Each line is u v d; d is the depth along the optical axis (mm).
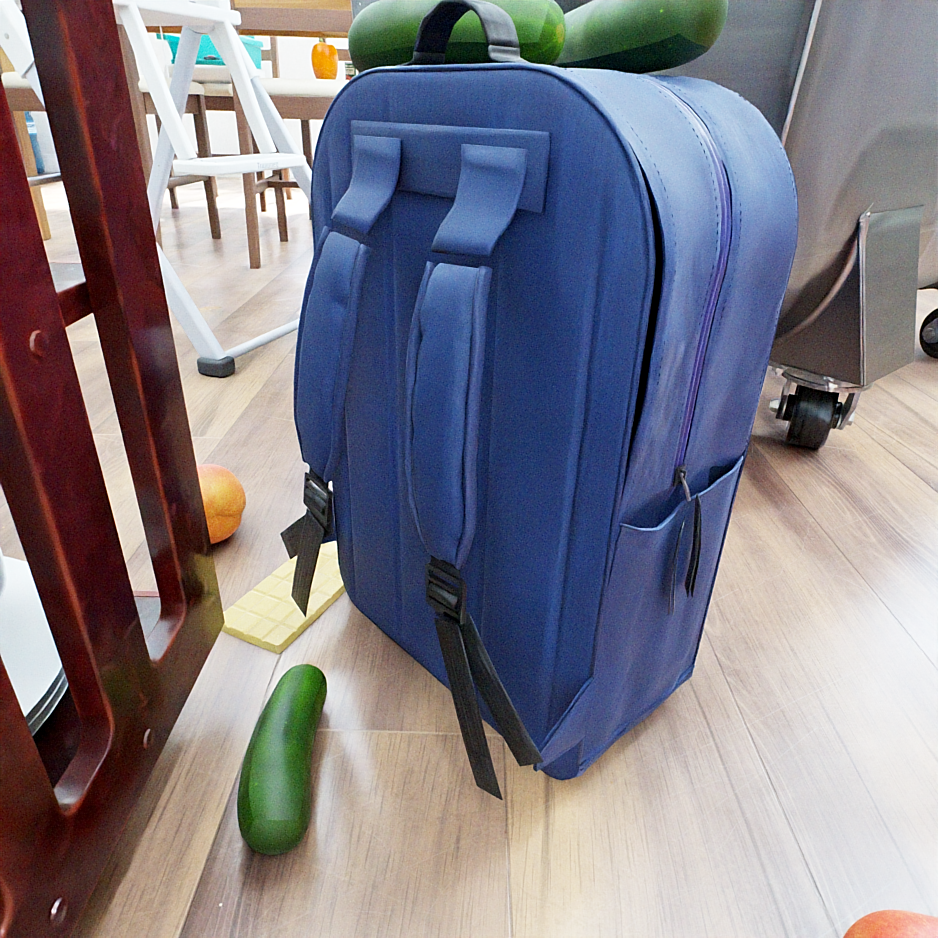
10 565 492
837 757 510
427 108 375
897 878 430
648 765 499
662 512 411
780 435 1021
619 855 438
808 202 648
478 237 340
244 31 2571
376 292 463
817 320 812
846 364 804
